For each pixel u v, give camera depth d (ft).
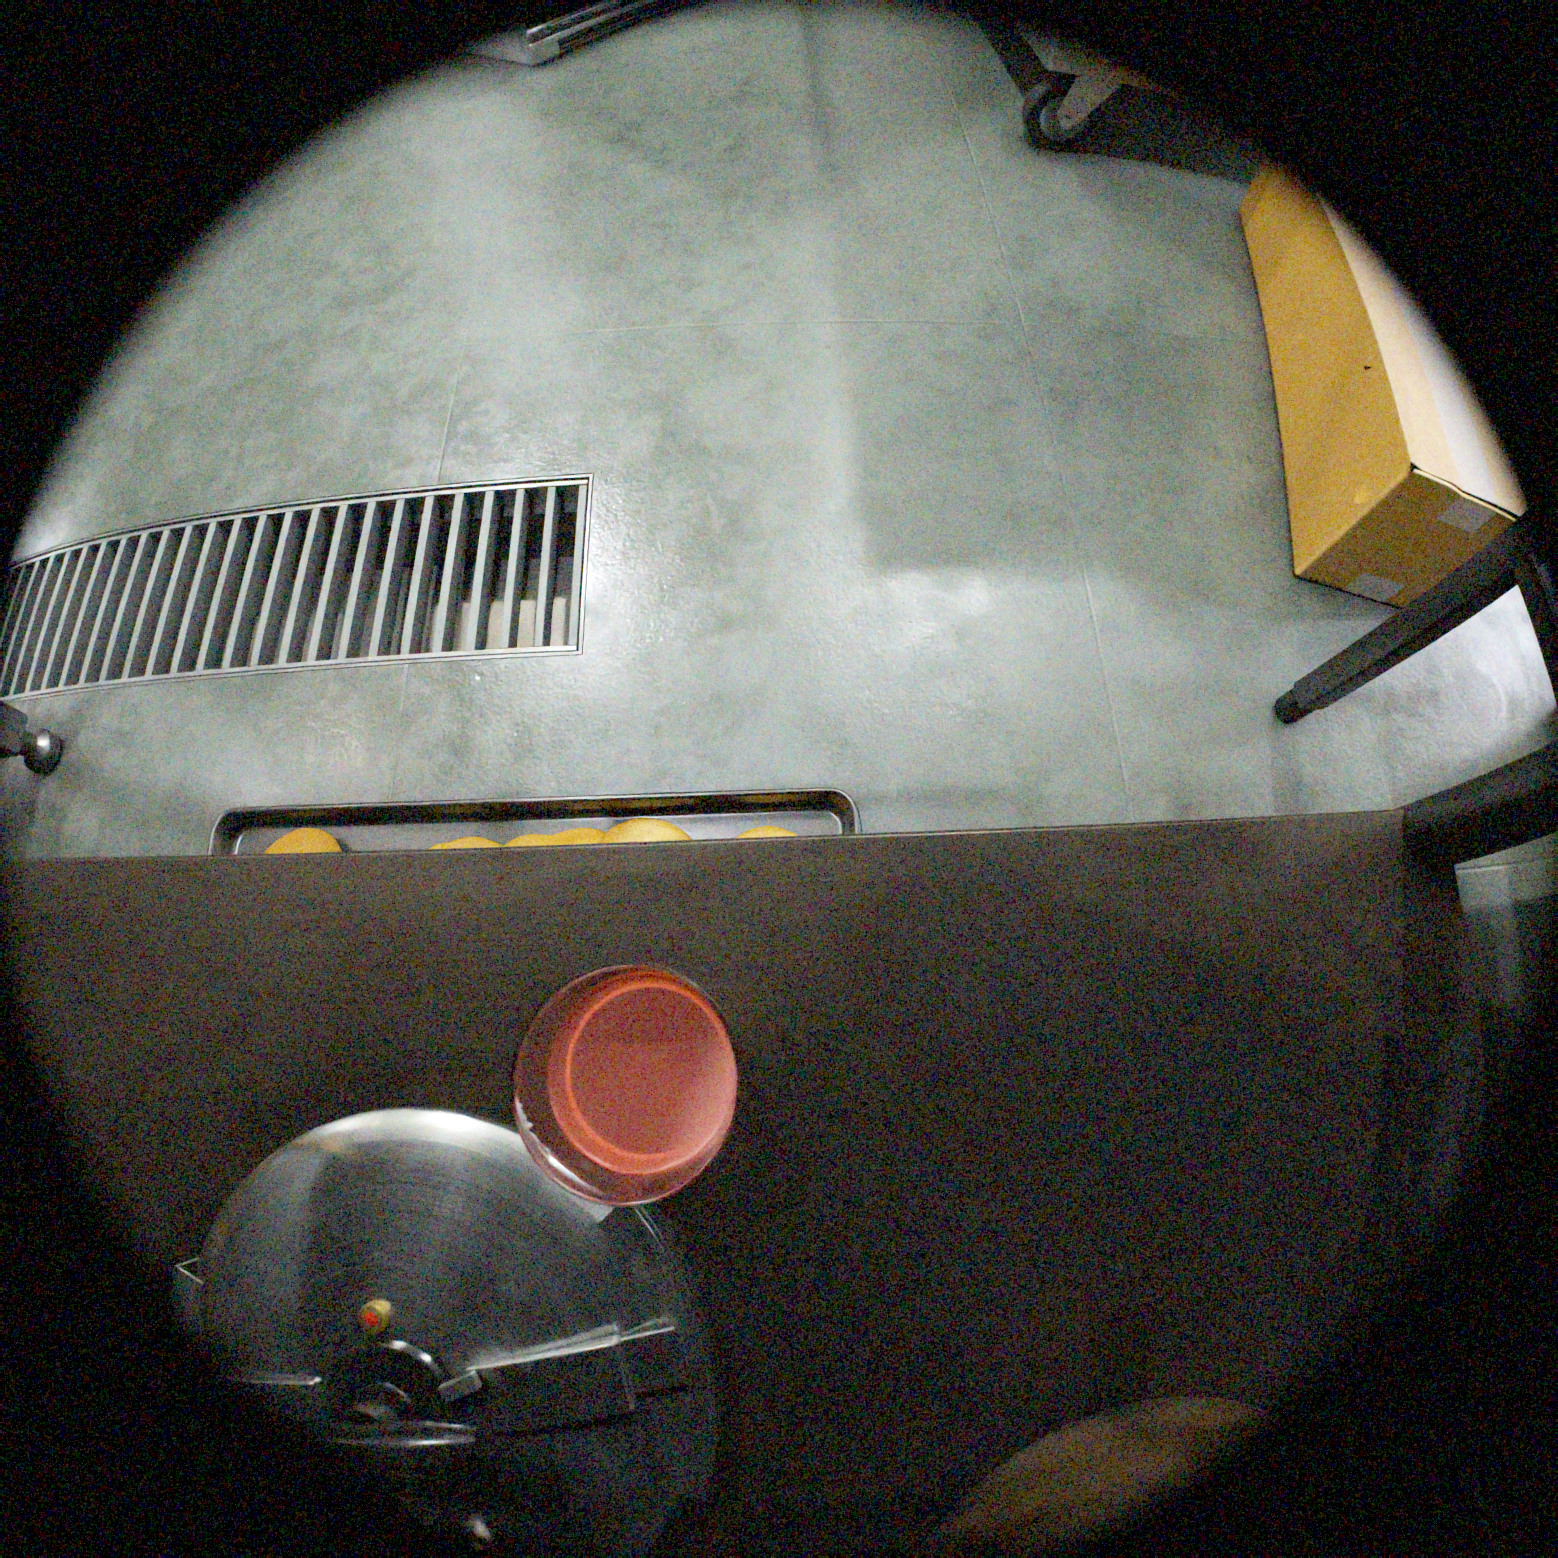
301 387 2.234
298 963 1.018
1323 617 1.973
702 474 2.098
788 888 1.053
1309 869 1.060
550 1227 0.855
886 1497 0.816
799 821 1.790
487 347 2.264
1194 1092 0.967
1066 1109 0.964
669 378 2.210
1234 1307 0.879
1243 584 2.000
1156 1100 0.965
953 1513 0.778
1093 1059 0.983
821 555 2.016
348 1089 0.967
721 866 1.062
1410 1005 0.996
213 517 2.094
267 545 2.092
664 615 1.960
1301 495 2.005
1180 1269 0.898
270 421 2.192
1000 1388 0.858
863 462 2.111
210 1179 0.923
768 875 1.058
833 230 2.432
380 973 1.015
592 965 1.021
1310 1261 0.893
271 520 2.107
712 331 2.272
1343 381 1.811
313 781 1.822
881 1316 0.888
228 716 1.878
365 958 1.021
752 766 1.834
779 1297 0.896
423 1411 0.735
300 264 2.445
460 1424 0.665
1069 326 2.296
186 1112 0.950
